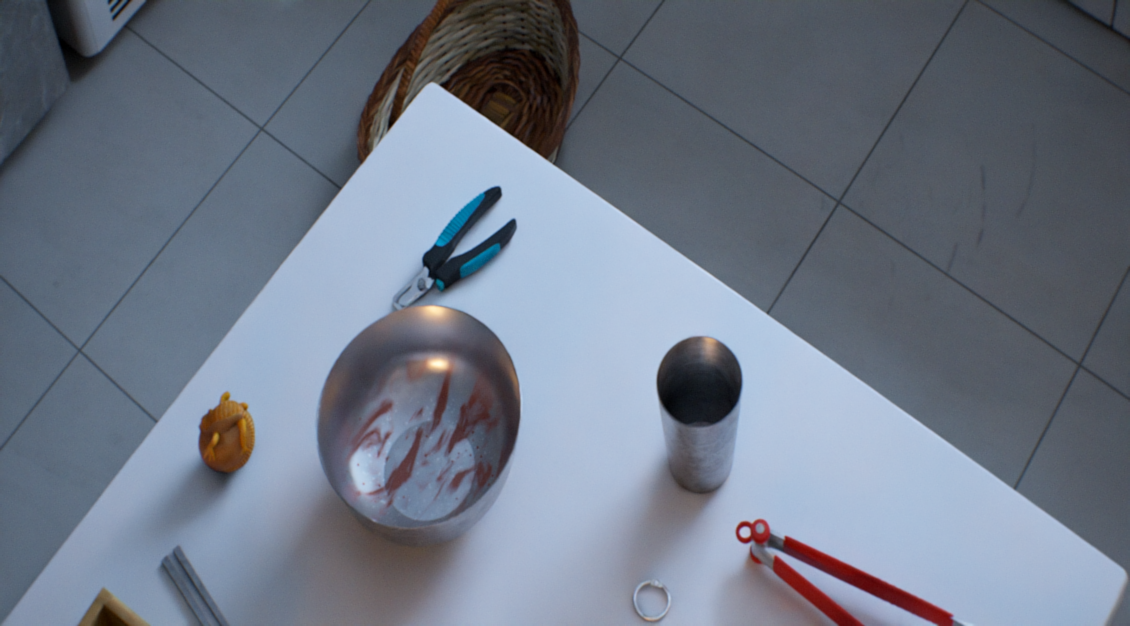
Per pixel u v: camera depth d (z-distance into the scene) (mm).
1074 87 2597
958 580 1377
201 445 1461
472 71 2693
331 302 1561
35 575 2338
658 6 2742
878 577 1385
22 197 2668
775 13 2715
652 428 1470
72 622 1425
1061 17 2667
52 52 2649
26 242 2623
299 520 1455
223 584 1432
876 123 2593
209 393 1525
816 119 2606
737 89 2646
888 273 2460
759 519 1385
